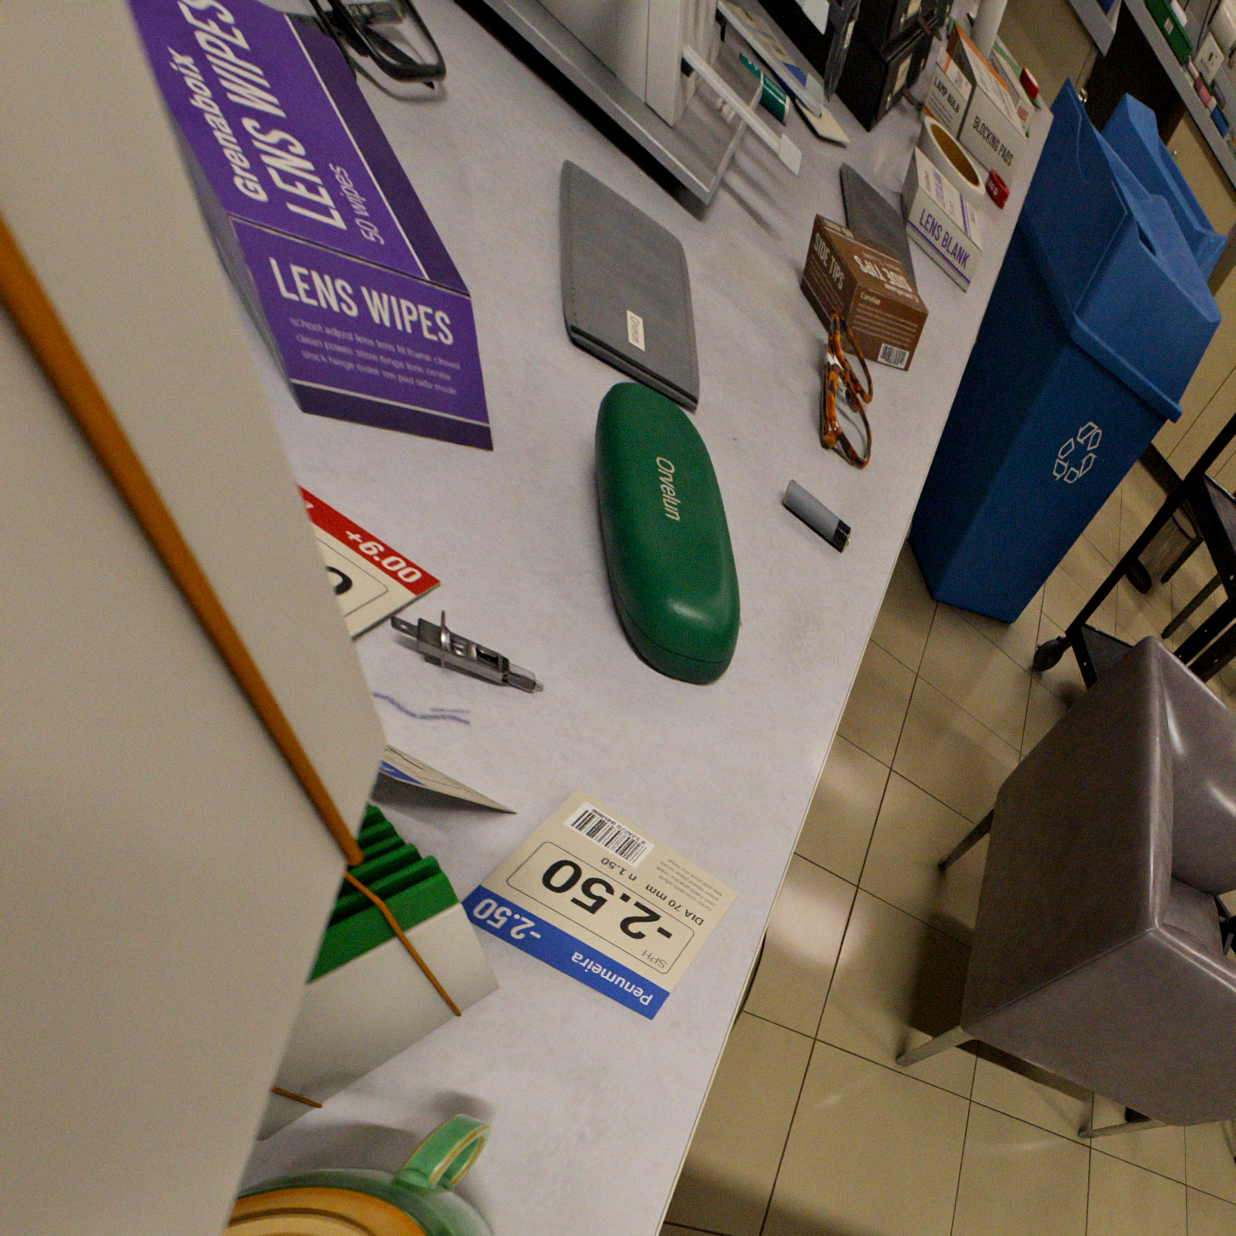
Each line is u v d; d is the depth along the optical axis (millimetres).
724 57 449
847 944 1314
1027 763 1175
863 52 566
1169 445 3304
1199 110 2248
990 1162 1360
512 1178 199
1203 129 2282
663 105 377
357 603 218
